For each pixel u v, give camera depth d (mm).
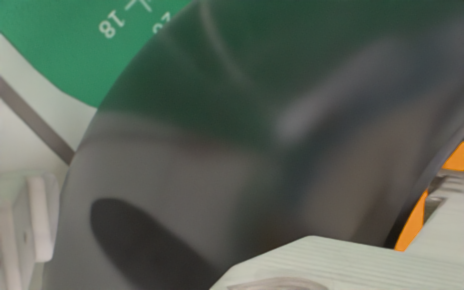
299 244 67
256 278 57
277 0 129
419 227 178
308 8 125
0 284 111
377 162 108
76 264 130
